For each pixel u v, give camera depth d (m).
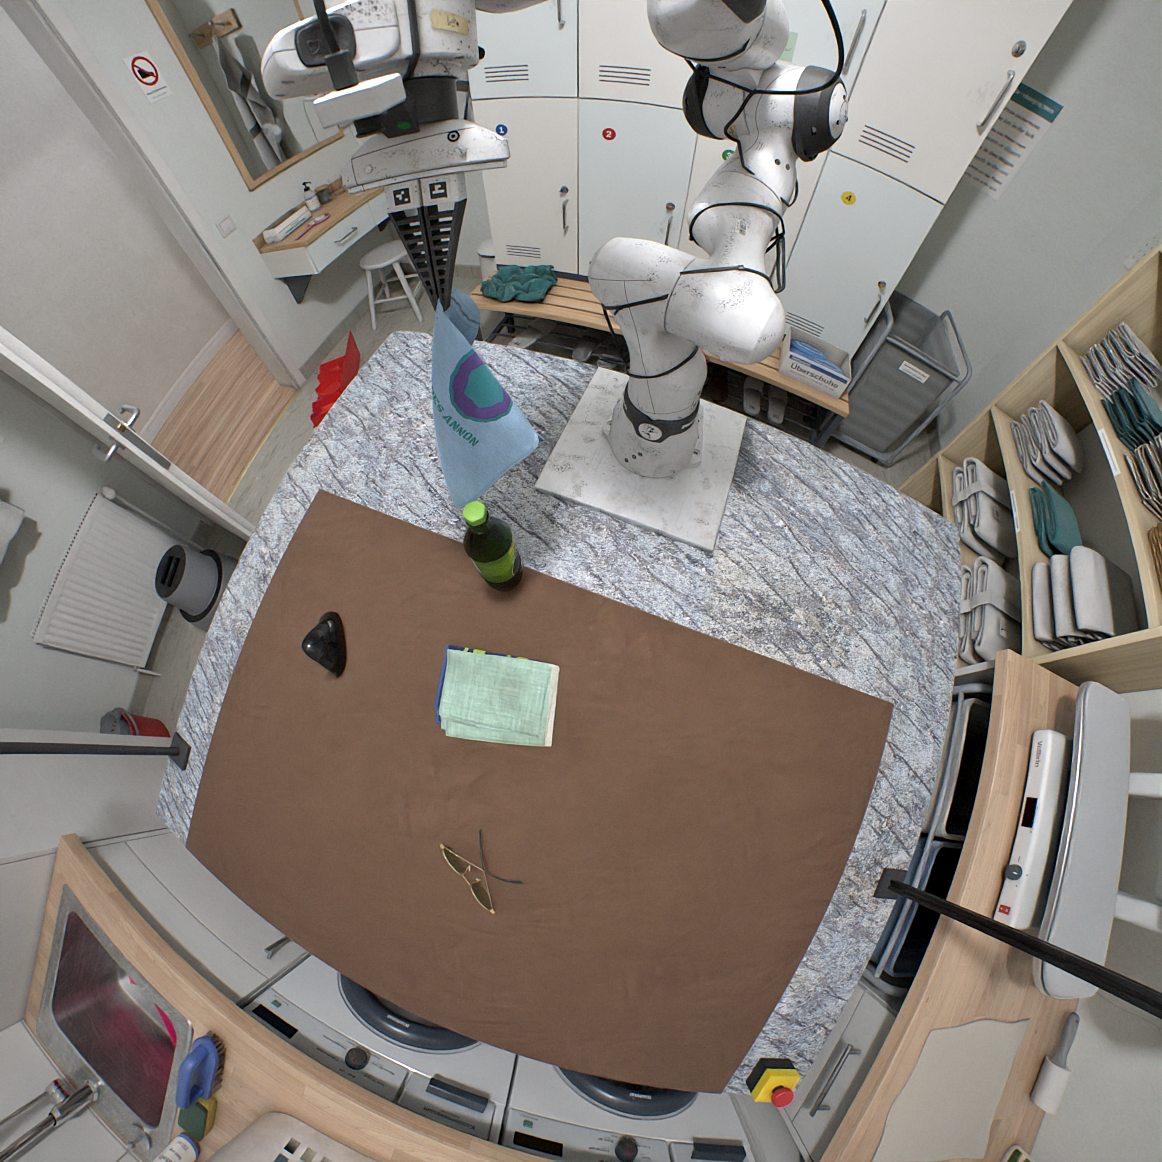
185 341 1.811
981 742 0.907
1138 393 0.404
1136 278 0.343
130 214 0.998
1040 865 0.373
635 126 0.811
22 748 0.239
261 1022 0.399
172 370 1.816
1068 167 0.456
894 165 0.609
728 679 0.640
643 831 0.568
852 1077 0.375
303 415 1.843
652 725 0.619
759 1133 0.399
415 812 0.571
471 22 0.100
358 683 0.632
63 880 0.369
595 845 0.562
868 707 0.619
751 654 0.651
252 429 1.835
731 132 0.314
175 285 1.513
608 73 0.652
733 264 0.365
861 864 0.530
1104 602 0.497
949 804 0.628
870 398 1.428
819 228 0.927
